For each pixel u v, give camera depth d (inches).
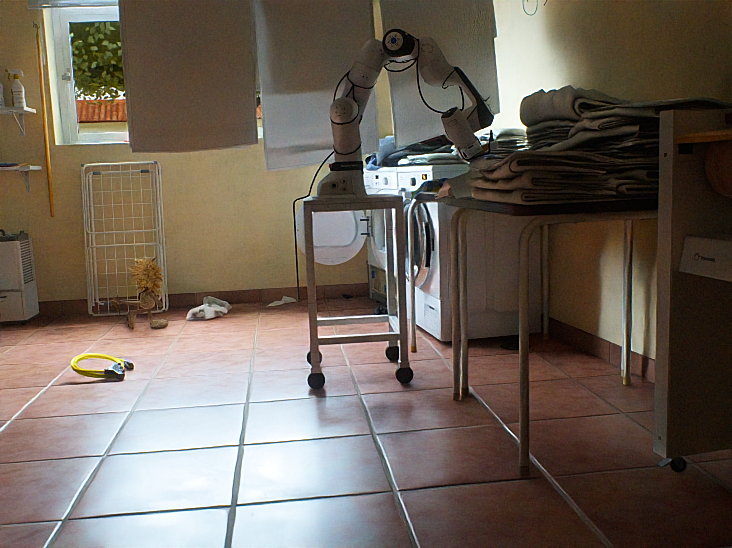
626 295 104.39
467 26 130.80
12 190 176.58
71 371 126.43
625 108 77.55
